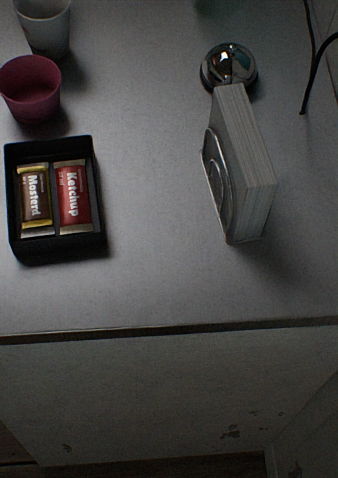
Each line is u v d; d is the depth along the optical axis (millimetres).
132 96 921
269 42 981
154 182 853
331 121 913
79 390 983
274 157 879
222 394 1072
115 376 933
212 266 797
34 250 784
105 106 911
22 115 870
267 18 1005
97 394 1011
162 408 1125
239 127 740
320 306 777
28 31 893
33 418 1116
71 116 900
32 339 762
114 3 1009
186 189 849
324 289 788
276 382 1031
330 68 962
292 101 927
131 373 926
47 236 805
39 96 910
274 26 998
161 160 870
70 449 1384
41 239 767
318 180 864
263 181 706
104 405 1075
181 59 958
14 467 1547
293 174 867
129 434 1295
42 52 929
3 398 989
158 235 815
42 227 802
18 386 939
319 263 804
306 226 829
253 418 1254
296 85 942
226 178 753
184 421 1230
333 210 842
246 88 919
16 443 1573
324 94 936
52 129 888
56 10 937
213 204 840
